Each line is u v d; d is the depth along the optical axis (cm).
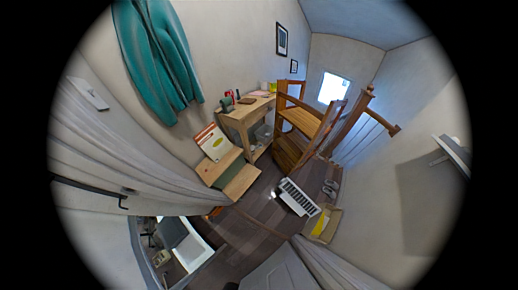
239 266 31.4
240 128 51.4
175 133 37.0
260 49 42.6
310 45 92.6
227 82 48.1
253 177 78.8
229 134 74.0
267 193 90.1
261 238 56.9
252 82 66.2
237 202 84.3
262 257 40.5
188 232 39.3
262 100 57.0
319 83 176.8
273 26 25.5
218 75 39.0
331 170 97.5
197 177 53.8
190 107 38.1
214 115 57.2
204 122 53.0
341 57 72.9
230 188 72.7
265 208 79.5
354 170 66.8
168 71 12.9
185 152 49.0
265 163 112.9
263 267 28.0
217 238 53.9
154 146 22.2
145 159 11.8
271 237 57.1
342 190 71.2
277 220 69.7
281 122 70.0
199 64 24.7
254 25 19.7
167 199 17.4
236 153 66.8
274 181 98.2
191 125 45.1
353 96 128.2
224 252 42.6
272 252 44.3
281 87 43.2
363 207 28.5
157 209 19.5
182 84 21.6
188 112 38.7
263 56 51.0
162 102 18.5
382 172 25.0
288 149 76.3
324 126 32.5
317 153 129.8
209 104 48.4
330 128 45.1
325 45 71.3
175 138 38.2
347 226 30.3
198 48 16.9
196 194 31.8
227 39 21.7
